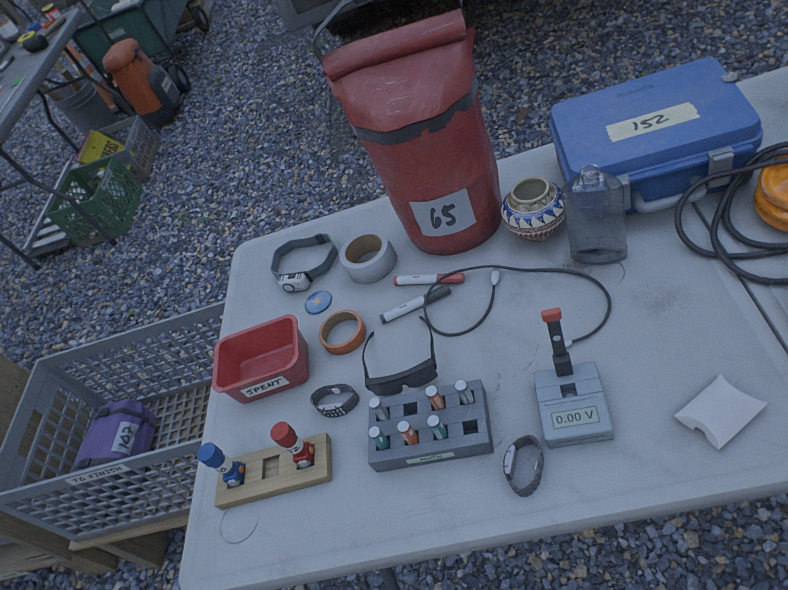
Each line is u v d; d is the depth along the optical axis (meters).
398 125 0.889
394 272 1.123
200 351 1.593
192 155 3.319
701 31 2.493
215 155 3.219
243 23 4.302
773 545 1.290
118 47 3.386
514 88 2.684
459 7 3.366
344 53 0.888
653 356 0.844
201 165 3.196
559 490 0.770
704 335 0.839
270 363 1.076
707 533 1.343
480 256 1.076
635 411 0.803
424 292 1.066
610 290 0.937
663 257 0.944
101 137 3.412
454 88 0.876
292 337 1.074
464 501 0.802
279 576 0.824
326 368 1.030
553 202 0.980
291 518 0.872
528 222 0.985
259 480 0.906
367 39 0.882
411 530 0.802
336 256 1.206
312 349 1.069
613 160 0.935
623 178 0.932
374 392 0.940
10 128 2.428
